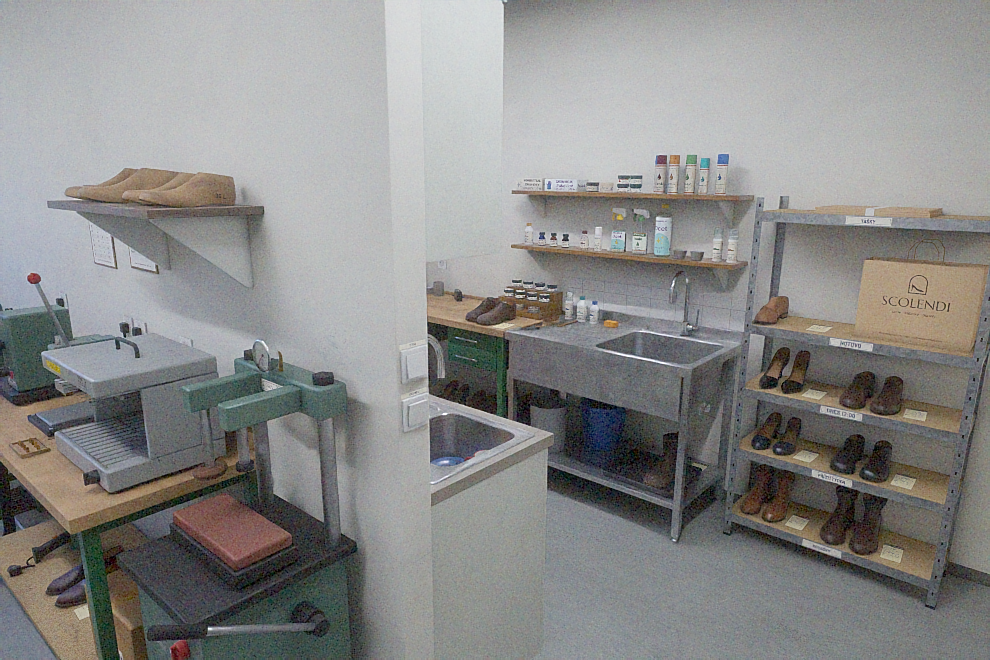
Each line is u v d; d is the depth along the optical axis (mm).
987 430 2687
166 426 1772
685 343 3391
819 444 3110
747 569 2898
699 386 3064
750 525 3091
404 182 1420
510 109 3982
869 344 2615
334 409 1538
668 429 3665
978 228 2319
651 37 3320
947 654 2388
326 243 1583
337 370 1651
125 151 2263
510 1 3816
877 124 2746
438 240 1568
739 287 3256
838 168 2872
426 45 1443
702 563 2941
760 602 2673
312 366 1725
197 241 1707
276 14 1548
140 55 2055
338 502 1625
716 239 3163
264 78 1629
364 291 1519
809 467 2863
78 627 2236
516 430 2098
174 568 1543
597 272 3785
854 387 2796
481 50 1574
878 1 2666
